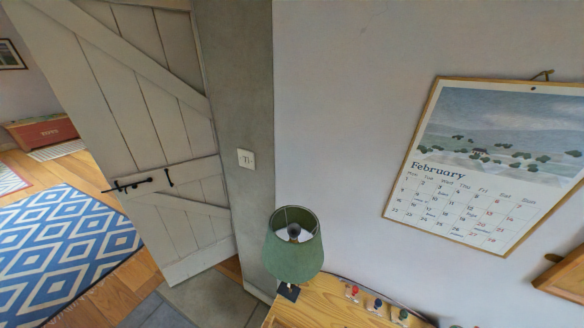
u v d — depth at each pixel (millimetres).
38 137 3389
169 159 1033
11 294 1399
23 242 1777
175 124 973
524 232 440
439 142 439
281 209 626
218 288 1462
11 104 3311
